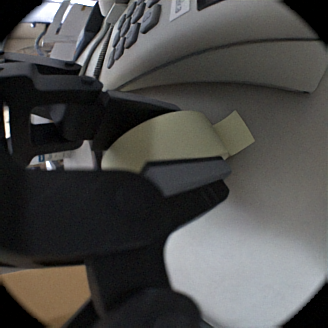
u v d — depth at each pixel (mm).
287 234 56
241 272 75
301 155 51
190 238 104
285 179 58
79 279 149
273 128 60
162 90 106
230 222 82
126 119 51
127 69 72
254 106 65
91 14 155
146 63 58
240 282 75
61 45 818
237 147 75
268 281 59
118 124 51
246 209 75
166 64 54
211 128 59
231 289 79
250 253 72
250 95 66
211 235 92
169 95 102
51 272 138
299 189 52
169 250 121
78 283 141
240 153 75
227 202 83
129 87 101
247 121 70
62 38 247
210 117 85
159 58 50
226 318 79
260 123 65
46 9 1226
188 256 107
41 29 2130
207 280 96
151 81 84
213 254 91
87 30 169
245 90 67
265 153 65
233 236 81
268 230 65
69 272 156
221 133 78
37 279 110
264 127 64
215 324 87
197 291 103
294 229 53
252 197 72
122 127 53
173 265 121
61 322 66
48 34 205
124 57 73
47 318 58
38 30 2095
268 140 63
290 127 53
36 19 1219
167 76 71
